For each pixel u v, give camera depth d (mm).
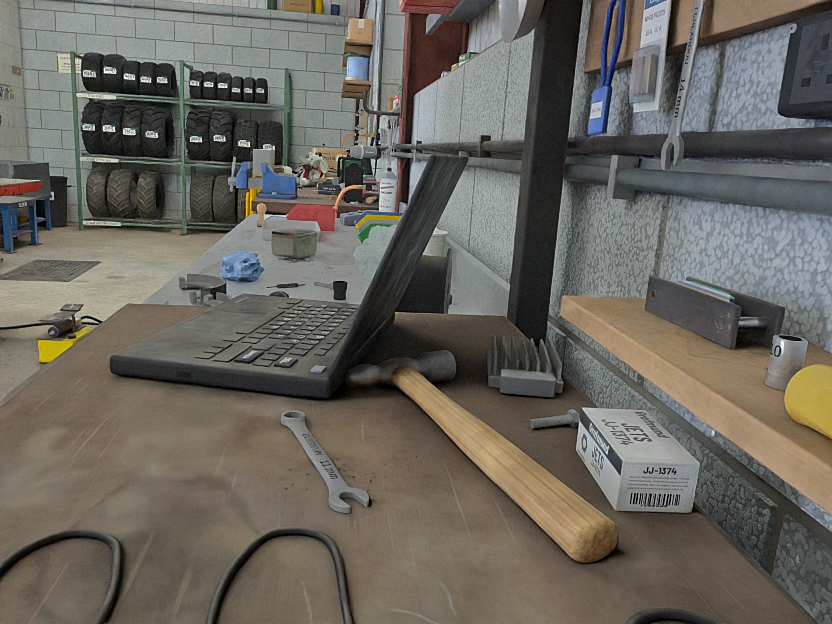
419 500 425
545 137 843
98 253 6464
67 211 8455
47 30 7962
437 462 479
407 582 343
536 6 777
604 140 755
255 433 507
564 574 358
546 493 395
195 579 335
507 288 1057
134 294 4896
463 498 431
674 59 640
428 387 565
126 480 426
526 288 886
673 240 631
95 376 604
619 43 692
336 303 854
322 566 352
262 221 2261
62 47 8019
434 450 498
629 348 432
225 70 8289
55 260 5924
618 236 751
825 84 406
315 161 4135
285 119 7921
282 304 830
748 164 526
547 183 857
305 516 398
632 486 423
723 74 559
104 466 442
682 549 389
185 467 448
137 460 453
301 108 8500
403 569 353
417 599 330
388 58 4650
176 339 658
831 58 402
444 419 512
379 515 404
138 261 6185
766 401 329
